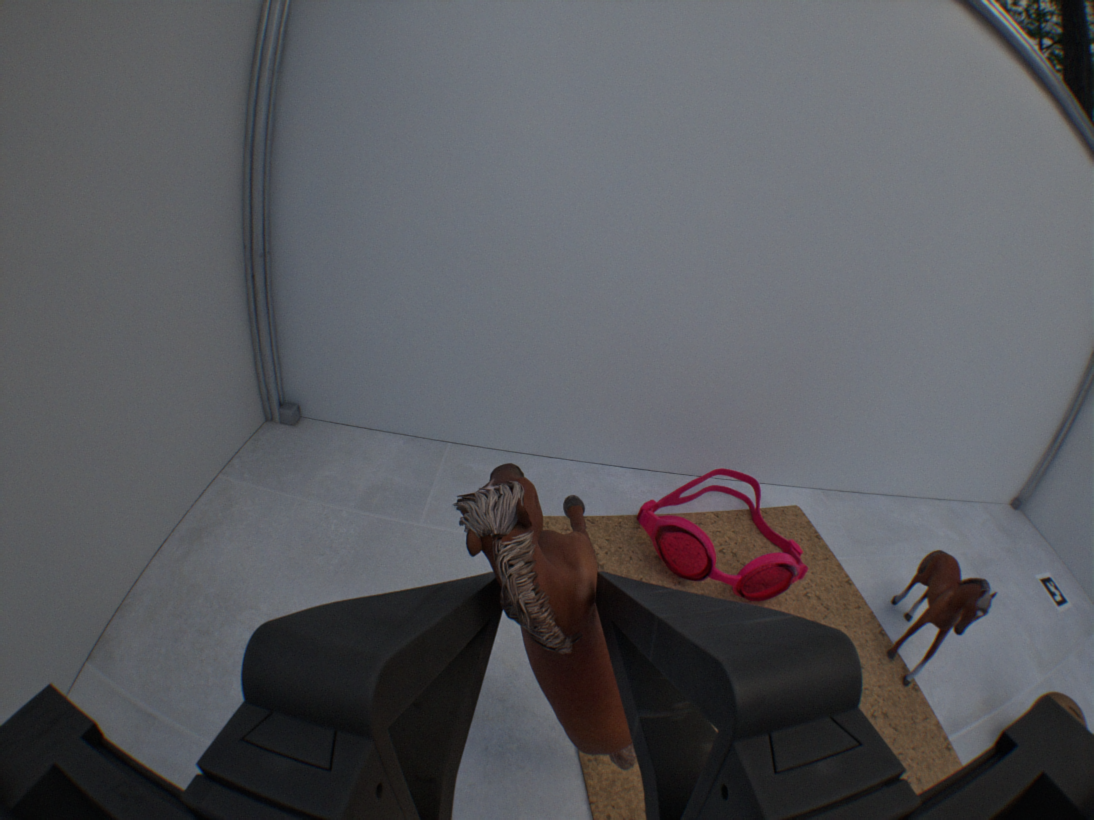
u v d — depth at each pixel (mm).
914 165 267
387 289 353
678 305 360
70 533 139
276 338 374
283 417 401
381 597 68
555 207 319
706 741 63
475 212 321
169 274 218
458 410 416
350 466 375
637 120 280
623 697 81
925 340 361
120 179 142
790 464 448
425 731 64
